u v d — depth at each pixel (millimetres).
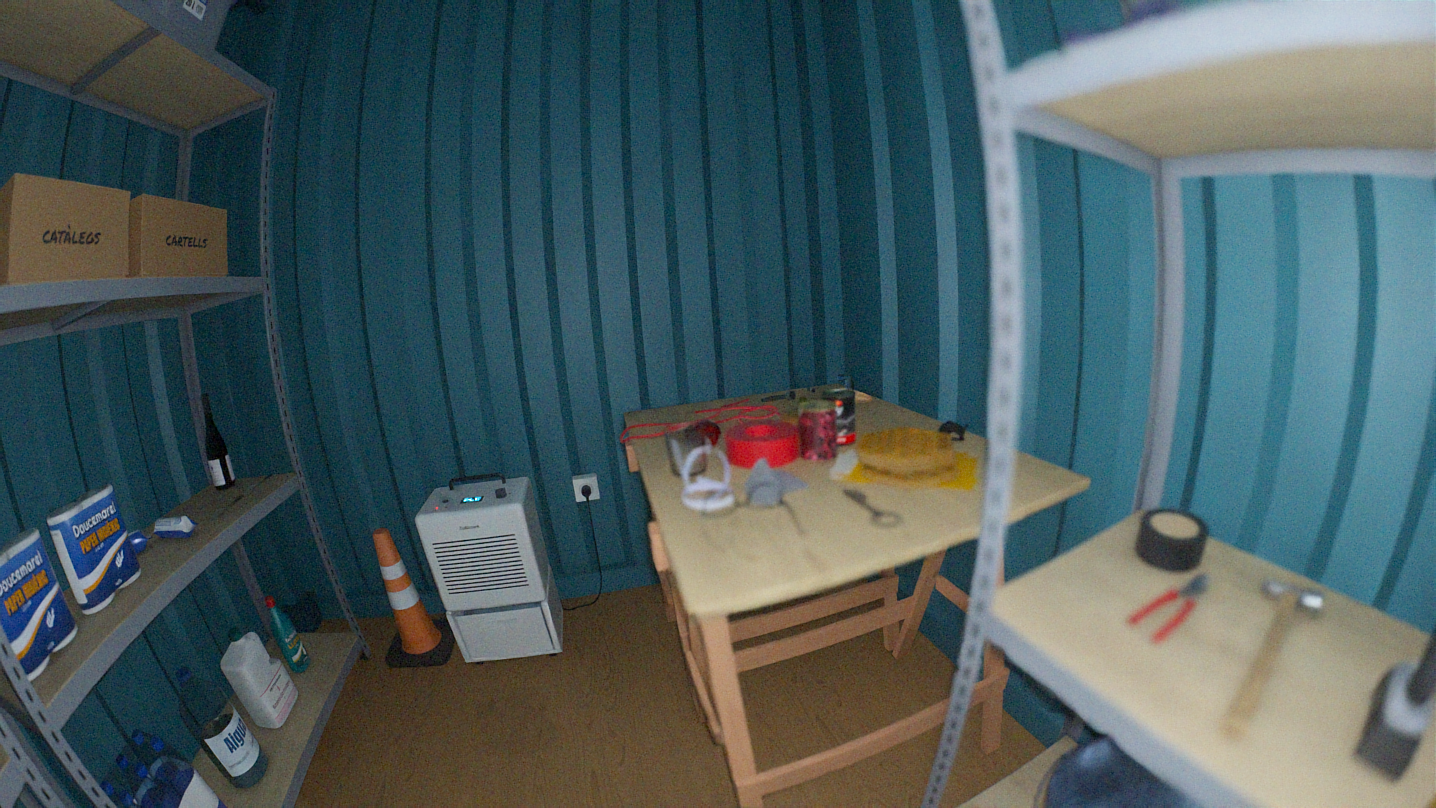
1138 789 510
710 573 601
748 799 725
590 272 1560
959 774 870
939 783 614
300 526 1289
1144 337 694
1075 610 487
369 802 677
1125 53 263
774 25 1595
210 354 1009
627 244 1565
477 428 1497
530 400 1545
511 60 1295
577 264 1552
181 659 584
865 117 1374
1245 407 500
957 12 942
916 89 1124
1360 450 308
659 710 1167
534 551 1294
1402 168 177
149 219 453
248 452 1147
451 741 957
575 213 1517
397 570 1249
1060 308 887
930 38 1048
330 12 977
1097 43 284
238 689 642
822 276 1741
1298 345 420
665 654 1404
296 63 1000
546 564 1451
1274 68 198
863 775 919
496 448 1553
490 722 1055
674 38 1461
